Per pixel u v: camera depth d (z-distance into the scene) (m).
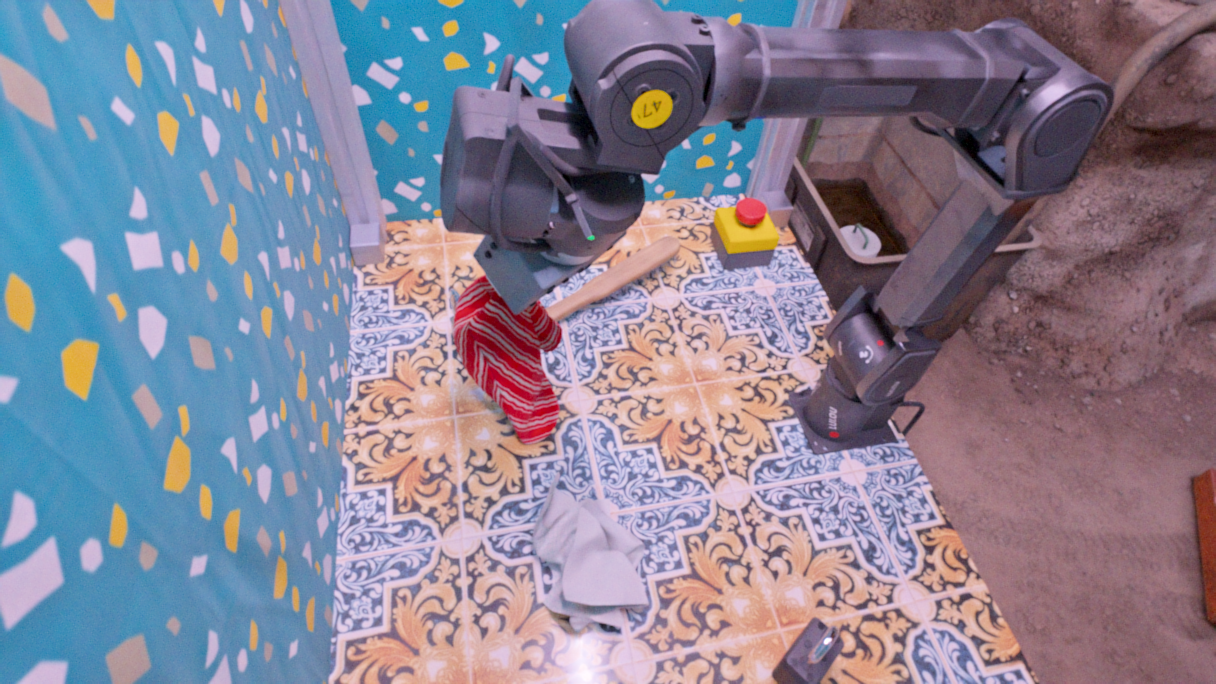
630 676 0.562
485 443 0.694
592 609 0.578
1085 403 1.763
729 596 0.611
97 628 0.258
